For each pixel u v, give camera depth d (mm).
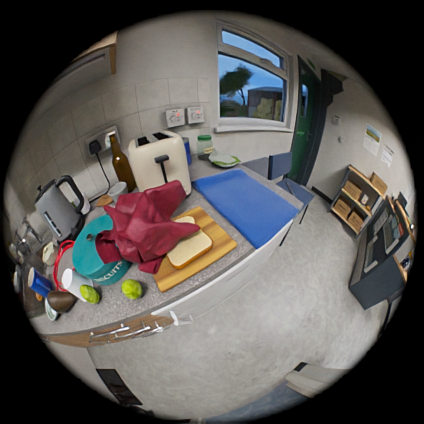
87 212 404
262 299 935
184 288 234
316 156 1617
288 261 1157
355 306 557
